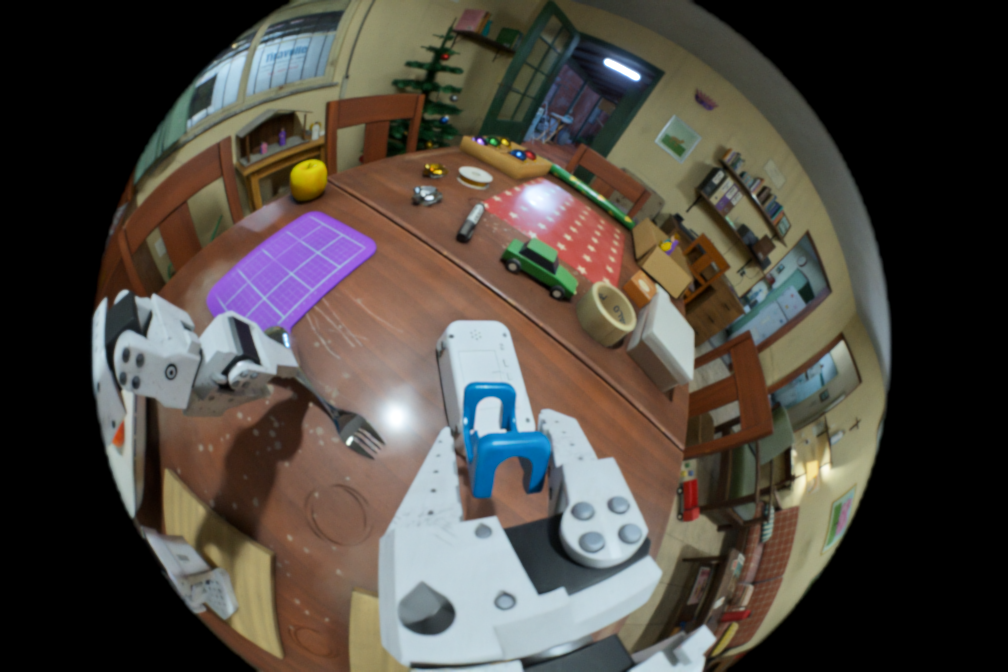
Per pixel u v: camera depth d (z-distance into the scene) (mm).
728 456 1172
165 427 89
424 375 263
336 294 268
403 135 1483
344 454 195
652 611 690
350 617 99
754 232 1369
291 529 135
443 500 69
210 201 598
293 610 80
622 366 382
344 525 161
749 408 396
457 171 533
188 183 134
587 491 58
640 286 482
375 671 59
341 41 426
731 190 1171
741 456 1086
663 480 301
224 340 80
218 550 65
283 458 166
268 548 111
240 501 120
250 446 153
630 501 52
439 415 248
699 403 586
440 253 366
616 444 304
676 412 385
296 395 200
